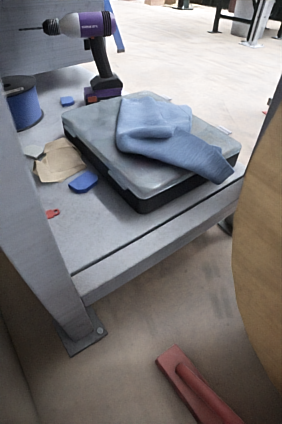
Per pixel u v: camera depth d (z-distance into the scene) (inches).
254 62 74.49
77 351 18.18
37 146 24.51
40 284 10.99
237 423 11.70
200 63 69.74
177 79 58.92
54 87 36.60
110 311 20.85
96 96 29.98
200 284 22.72
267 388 16.70
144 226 18.40
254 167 9.32
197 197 20.58
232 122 44.37
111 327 19.89
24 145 25.46
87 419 15.39
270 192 9.16
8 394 12.74
